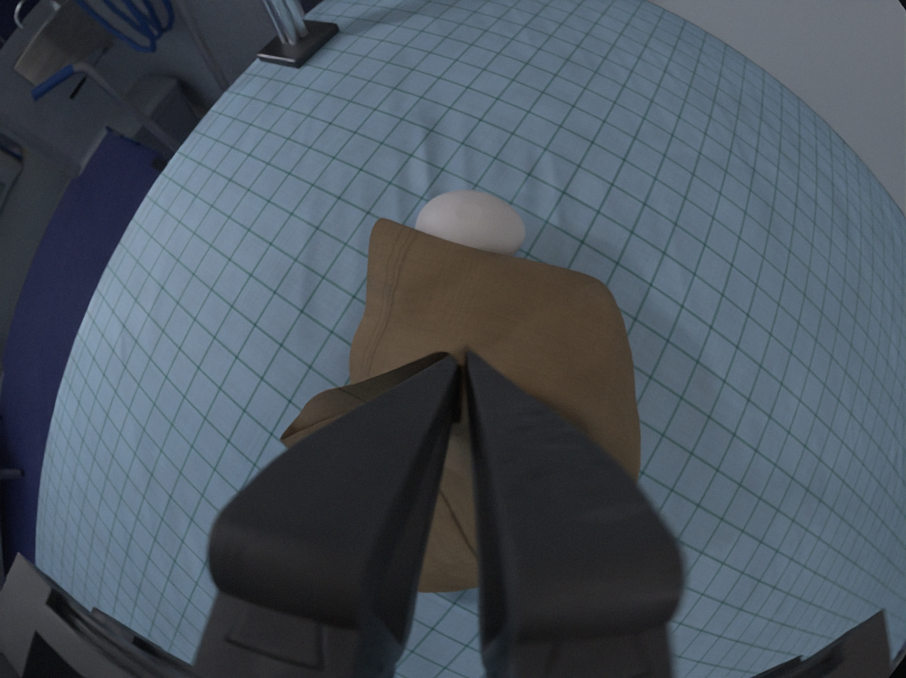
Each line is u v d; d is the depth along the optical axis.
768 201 0.207
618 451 0.167
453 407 0.095
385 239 0.178
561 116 0.232
